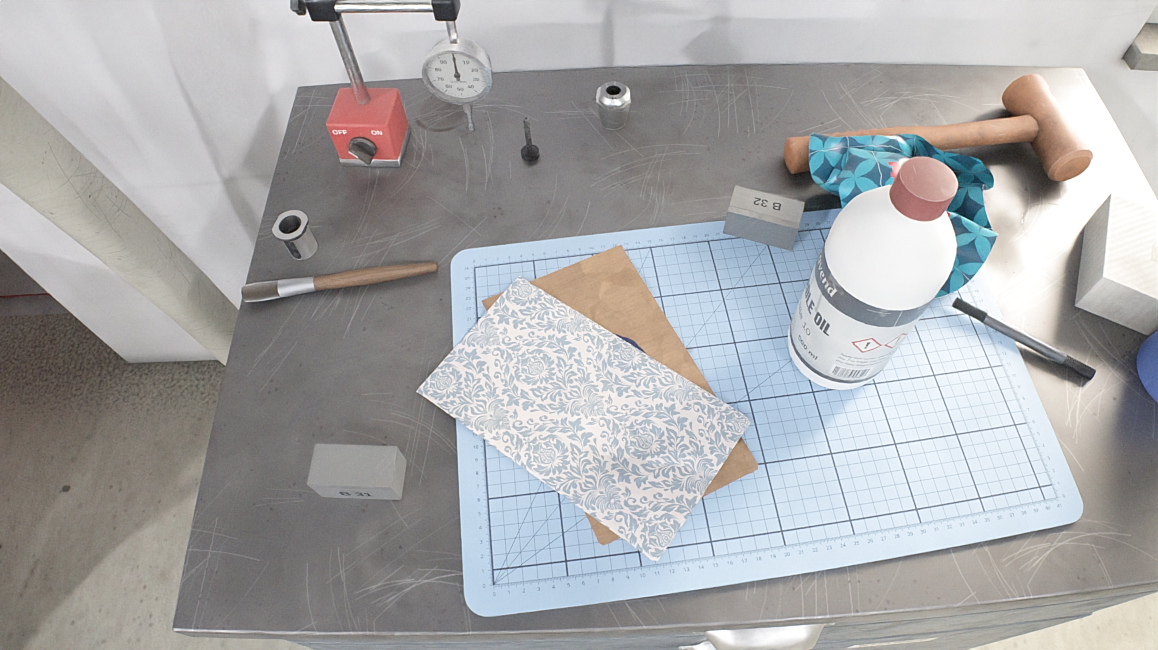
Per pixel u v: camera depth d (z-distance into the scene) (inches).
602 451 20.45
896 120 27.16
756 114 27.42
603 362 21.88
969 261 22.13
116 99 36.25
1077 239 24.11
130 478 56.53
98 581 52.19
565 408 21.15
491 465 20.41
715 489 19.84
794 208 23.33
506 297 23.14
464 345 22.36
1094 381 21.30
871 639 28.50
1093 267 22.25
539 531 19.42
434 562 19.19
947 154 23.24
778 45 35.19
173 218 45.11
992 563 18.66
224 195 43.46
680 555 18.99
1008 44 34.94
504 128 27.34
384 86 28.80
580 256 24.02
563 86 28.46
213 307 43.62
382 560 19.24
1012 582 18.37
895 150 24.13
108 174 41.18
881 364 19.88
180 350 60.39
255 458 20.81
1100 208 23.45
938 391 21.17
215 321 44.33
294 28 33.31
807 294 19.52
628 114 27.56
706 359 21.95
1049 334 22.21
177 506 55.29
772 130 26.97
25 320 64.80
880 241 16.12
